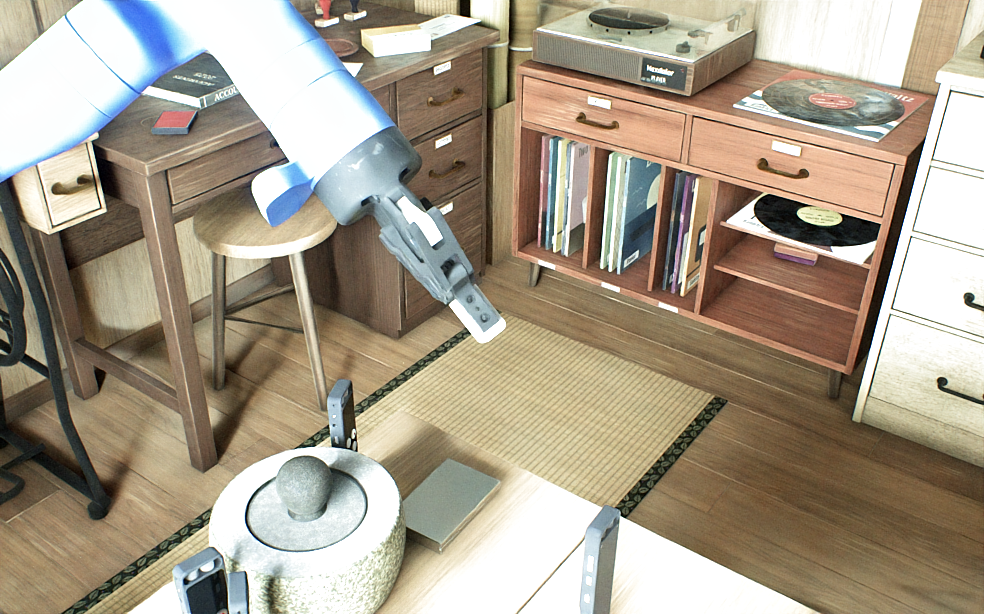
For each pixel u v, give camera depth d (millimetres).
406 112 2129
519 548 834
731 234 2306
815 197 1999
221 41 645
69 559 1777
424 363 2315
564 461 2018
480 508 867
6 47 1842
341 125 645
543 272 2709
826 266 2271
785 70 2292
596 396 2212
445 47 2148
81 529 1842
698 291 2275
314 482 705
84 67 644
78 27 643
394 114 2101
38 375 2135
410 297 2372
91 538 1822
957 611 1696
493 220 2663
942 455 2055
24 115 648
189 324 1815
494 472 917
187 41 696
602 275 2459
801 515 1896
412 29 2142
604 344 2403
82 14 645
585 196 2511
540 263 2535
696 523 1873
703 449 2063
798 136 1962
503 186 2646
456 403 2184
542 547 835
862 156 1910
